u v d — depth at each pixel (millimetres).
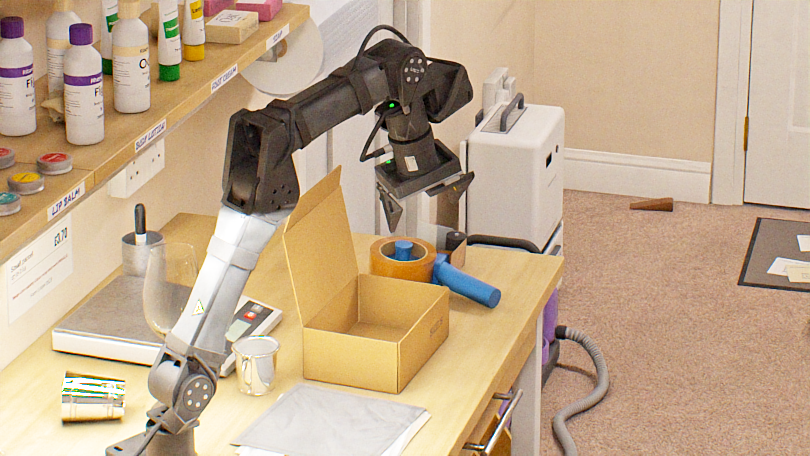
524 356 3194
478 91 5395
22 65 2650
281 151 2557
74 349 2910
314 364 2842
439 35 4977
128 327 2919
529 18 5907
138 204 3110
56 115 2740
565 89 6006
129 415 2747
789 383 4839
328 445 2662
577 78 5988
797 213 5892
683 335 5090
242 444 2663
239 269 2573
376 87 2658
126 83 2752
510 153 4976
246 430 2704
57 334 2913
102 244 3174
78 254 3093
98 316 2954
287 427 2709
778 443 4552
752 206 5940
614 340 5059
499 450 3932
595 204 5945
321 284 2901
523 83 5899
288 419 2730
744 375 4878
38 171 2550
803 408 4716
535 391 3299
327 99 2614
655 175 5979
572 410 4652
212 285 2564
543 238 5087
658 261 5542
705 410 4702
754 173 5914
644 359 4957
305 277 2857
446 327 2977
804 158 5862
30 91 2668
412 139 2736
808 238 5686
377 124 2703
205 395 2563
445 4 5008
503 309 3089
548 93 6024
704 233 5738
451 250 3216
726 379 4856
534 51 6003
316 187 2884
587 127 6018
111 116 2755
